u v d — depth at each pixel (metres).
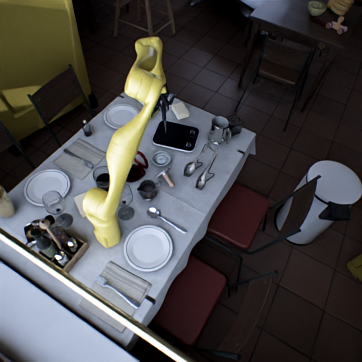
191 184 1.426
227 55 3.403
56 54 2.103
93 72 3.069
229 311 1.806
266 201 1.741
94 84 2.957
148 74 0.884
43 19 1.884
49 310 1.043
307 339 1.743
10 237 0.423
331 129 2.798
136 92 0.883
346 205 1.608
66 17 1.998
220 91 3.019
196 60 3.307
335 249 2.088
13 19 1.745
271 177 2.421
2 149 1.617
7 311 1.032
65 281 0.394
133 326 0.367
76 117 2.676
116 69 3.120
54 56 2.100
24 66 1.969
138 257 1.195
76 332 1.008
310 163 2.537
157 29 3.635
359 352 1.720
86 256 1.191
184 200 1.372
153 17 3.797
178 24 3.734
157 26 3.676
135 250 1.211
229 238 1.592
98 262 1.180
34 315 1.030
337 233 2.163
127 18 3.739
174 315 1.351
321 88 3.157
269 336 1.740
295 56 2.145
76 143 1.527
